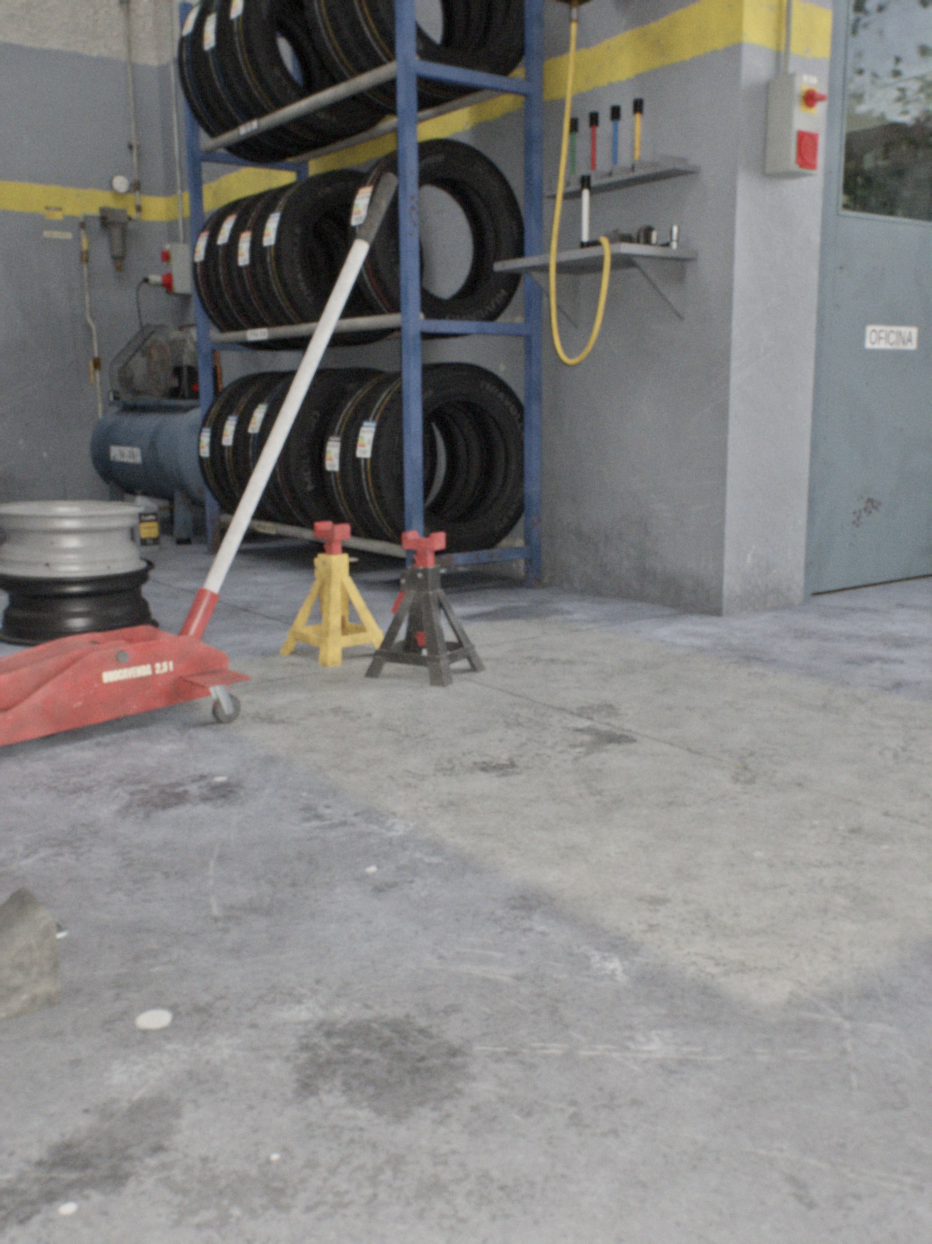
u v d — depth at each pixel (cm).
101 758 202.7
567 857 157.4
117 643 215.1
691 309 323.6
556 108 358.0
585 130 349.0
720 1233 86.9
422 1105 102.7
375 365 457.4
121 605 304.1
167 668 220.5
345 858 157.7
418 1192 91.6
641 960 128.6
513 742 209.9
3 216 555.1
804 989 122.1
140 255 595.6
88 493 597.3
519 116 372.2
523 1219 88.5
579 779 189.3
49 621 295.0
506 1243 86.0
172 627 318.8
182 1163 95.3
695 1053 110.4
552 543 383.3
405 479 347.9
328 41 350.4
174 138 581.9
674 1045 111.8
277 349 452.8
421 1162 95.1
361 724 222.3
